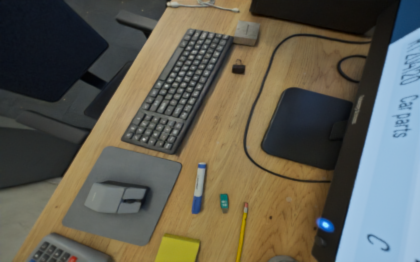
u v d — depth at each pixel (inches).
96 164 10.15
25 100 41.08
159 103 10.53
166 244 8.97
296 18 12.72
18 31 12.89
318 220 9.78
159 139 10.08
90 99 41.51
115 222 9.39
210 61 11.19
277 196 10.06
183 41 11.77
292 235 9.55
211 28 13.04
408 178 4.01
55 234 9.18
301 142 10.45
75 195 9.83
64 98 41.43
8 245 16.76
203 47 11.54
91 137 10.71
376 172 4.80
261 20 13.34
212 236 9.45
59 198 9.78
